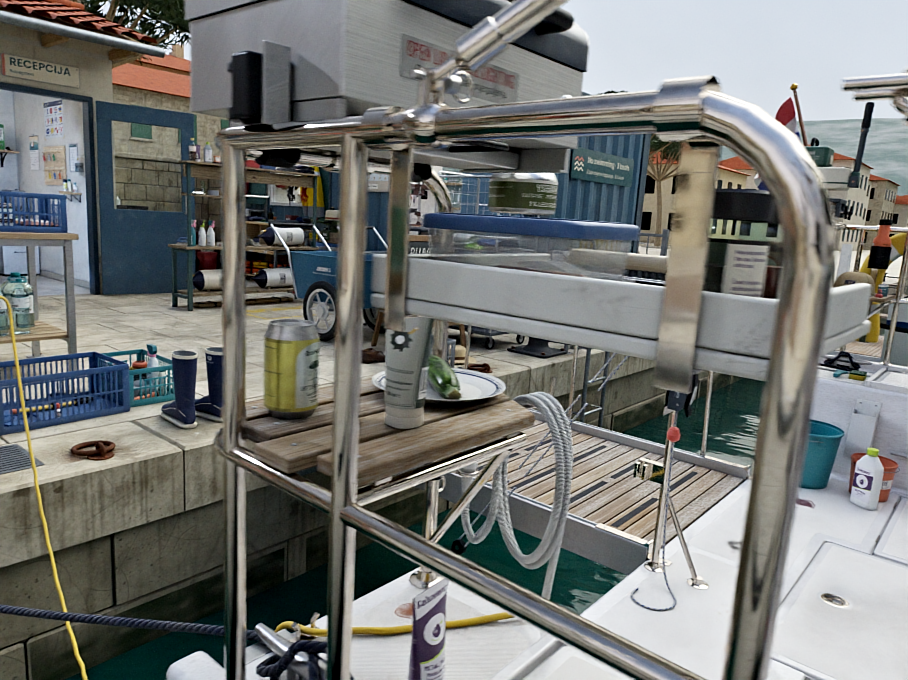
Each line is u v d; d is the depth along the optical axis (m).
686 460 3.160
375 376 0.981
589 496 2.691
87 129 7.101
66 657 2.756
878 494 2.709
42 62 6.668
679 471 3.031
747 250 0.427
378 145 0.543
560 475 1.052
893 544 2.420
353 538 0.640
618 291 0.451
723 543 2.349
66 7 7.610
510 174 1.029
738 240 0.426
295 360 0.793
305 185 7.524
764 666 0.378
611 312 0.456
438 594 0.905
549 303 0.488
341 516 0.625
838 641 1.815
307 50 0.635
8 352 4.521
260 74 0.630
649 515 2.546
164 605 3.059
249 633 1.014
